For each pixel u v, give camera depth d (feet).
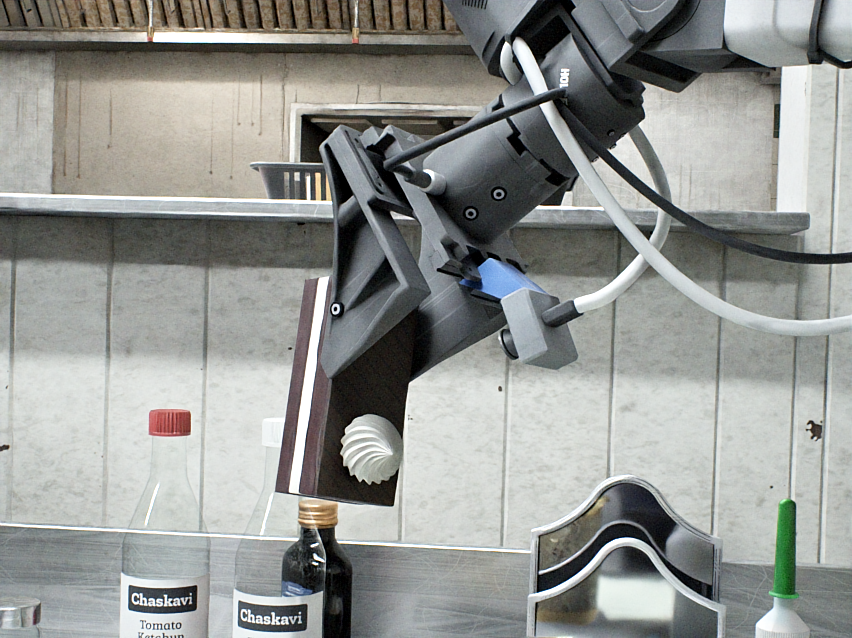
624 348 3.511
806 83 3.453
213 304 3.633
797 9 1.890
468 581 3.522
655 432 3.508
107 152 14.652
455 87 14.201
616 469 3.522
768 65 2.071
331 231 3.590
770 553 3.484
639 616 3.180
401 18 13.625
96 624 3.641
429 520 3.583
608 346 3.516
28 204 3.451
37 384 3.695
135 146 14.614
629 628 3.183
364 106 12.992
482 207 2.206
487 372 3.554
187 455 3.653
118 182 14.647
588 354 3.522
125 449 3.672
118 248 3.658
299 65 14.384
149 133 14.592
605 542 3.311
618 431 3.519
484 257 2.227
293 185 4.321
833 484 3.461
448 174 2.210
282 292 3.610
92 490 3.686
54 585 3.651
